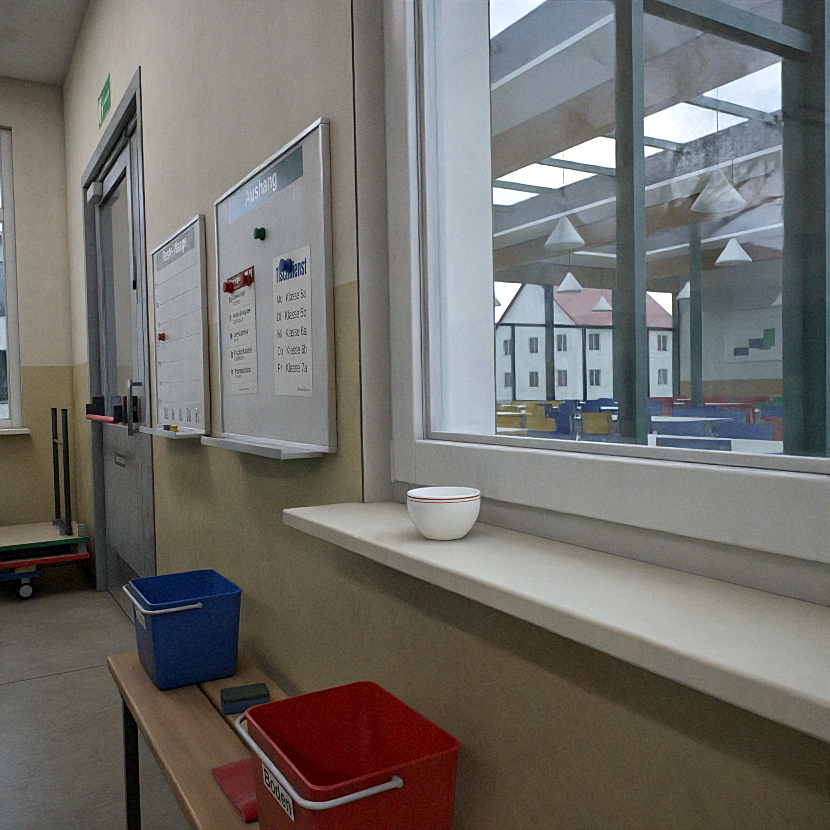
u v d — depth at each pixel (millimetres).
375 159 1352
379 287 1360
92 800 2074
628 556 887
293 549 1648
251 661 1852
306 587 1591
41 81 4811
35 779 2194
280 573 1723
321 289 1438
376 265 1356
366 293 1347
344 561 1424
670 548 833
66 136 4815
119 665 1841
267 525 1788
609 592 738
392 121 1287
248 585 1928
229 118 1931
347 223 1363
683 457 817
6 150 4797
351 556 1397
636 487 843
